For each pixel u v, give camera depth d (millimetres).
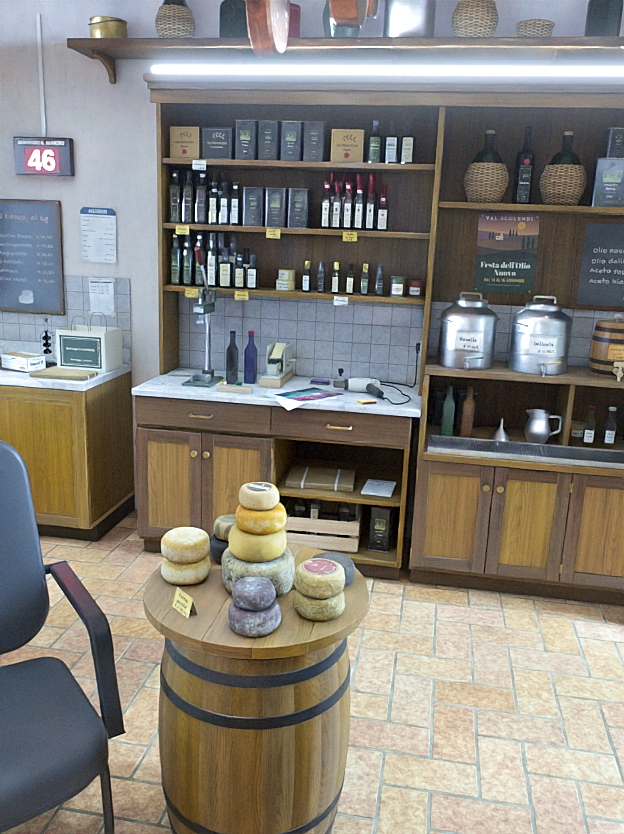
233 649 1681
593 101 3284
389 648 3111
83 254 4185
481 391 3969
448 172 3744
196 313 3708
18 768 1695
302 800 1865
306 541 3766
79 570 3696
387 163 3565
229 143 3733
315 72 3422
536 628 3317
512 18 3542
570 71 3235
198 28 3803
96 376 3909
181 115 3910
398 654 3070
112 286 4199
